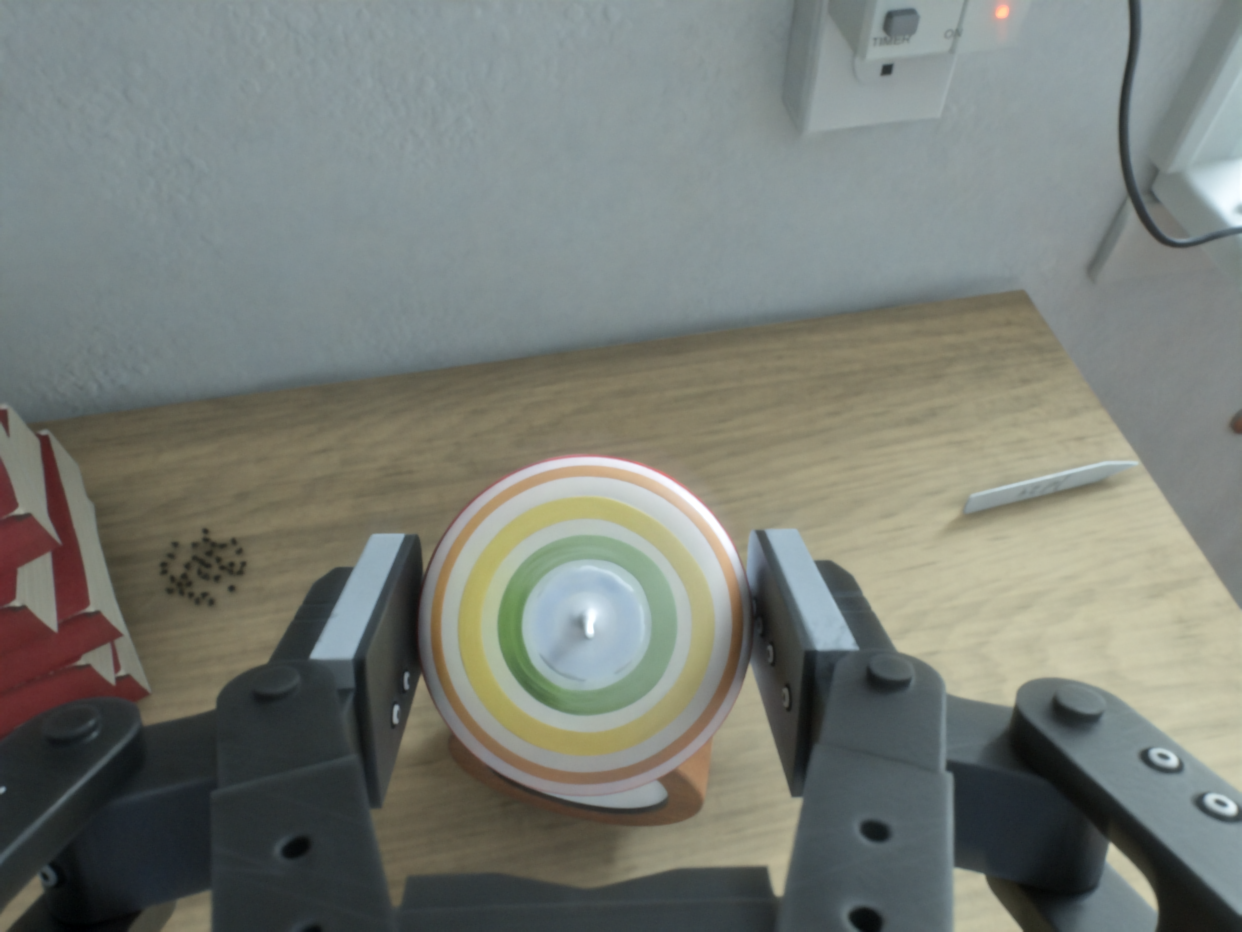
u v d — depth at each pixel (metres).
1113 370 0.693
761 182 0.502
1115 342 0.667
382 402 0.533
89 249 0.464
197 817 0.094
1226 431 0.790
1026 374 0.538
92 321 0.498
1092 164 0.533
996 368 0.541
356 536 0.475
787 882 0.068
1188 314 0.656
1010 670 0.423
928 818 0.075
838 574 0.135
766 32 0.435
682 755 0.132
